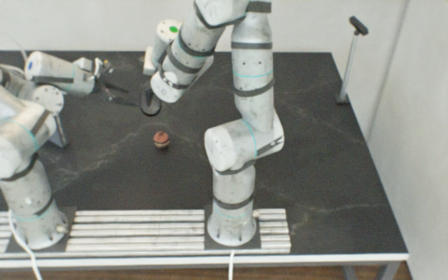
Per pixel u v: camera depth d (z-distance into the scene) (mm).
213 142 1246
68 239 1487
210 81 2264
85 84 1533
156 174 1776
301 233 1588
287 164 1842
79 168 1786
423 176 2220
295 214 1651
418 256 2265
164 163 1823
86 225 1532
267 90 1209
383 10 2455
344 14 2465
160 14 2441
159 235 1527
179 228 1545
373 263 1584
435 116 2104
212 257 1505
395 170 2568
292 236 1577
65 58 2376
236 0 1062
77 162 1811
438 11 2086
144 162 1823
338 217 1647
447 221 1985
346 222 1631
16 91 1500
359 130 2018
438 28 2084
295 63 2415
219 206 1407
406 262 2413
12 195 1315
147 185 1732
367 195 1731
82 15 2435
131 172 1780
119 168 1794
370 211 1673
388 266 1600
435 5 2115
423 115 2227
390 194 2638
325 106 2142
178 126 1997
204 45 1203
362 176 1806
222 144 1226
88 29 2488
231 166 1272
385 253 1538
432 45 2141
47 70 1435
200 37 1177
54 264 1490
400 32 2518
